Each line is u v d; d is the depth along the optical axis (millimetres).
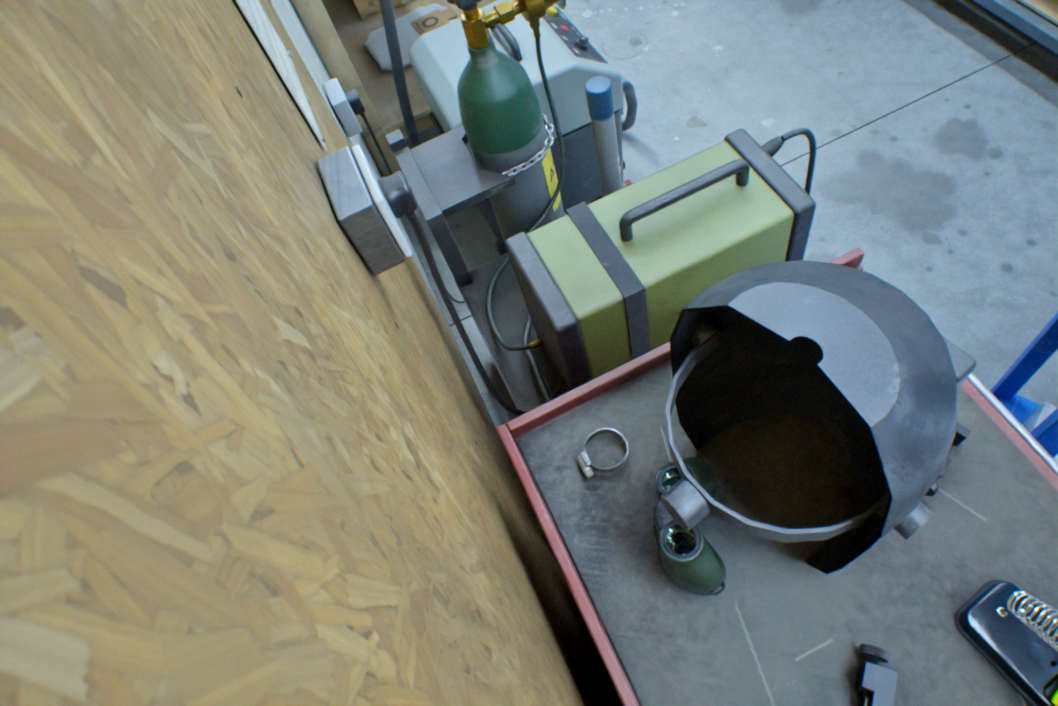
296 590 175
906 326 444
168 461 144
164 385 158
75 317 135
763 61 2303
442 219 1142
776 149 1248
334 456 264
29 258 129
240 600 146
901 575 606
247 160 362
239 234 280
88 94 194
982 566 596
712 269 913
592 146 1837
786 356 653
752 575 632
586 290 893
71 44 199
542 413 738
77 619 99
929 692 557
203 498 151
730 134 979
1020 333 1639
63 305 133
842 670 578
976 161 1922
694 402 666
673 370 600
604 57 1721
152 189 209
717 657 603
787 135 1244
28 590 93
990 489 627
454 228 2188
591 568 665
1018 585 582
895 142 2014
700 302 495
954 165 1930
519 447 751
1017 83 2037
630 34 2515
